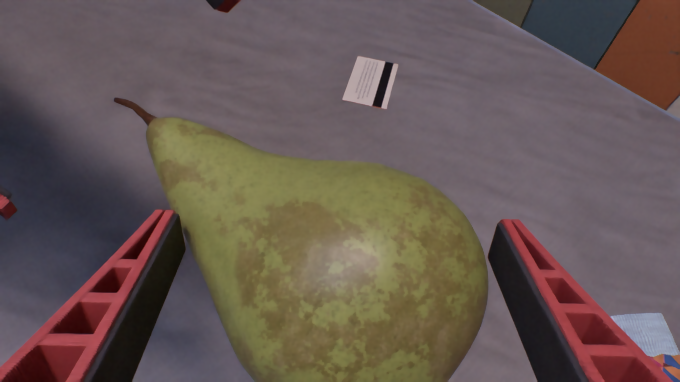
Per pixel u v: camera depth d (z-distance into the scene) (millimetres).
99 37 575
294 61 569
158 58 558
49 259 395
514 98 552
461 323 88
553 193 469
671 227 453
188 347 359
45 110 497
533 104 547
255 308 87
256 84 540
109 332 70
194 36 587
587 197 469
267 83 542
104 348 68
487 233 436
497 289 403
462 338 89
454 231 91
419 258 84
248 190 100
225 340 363
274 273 86
